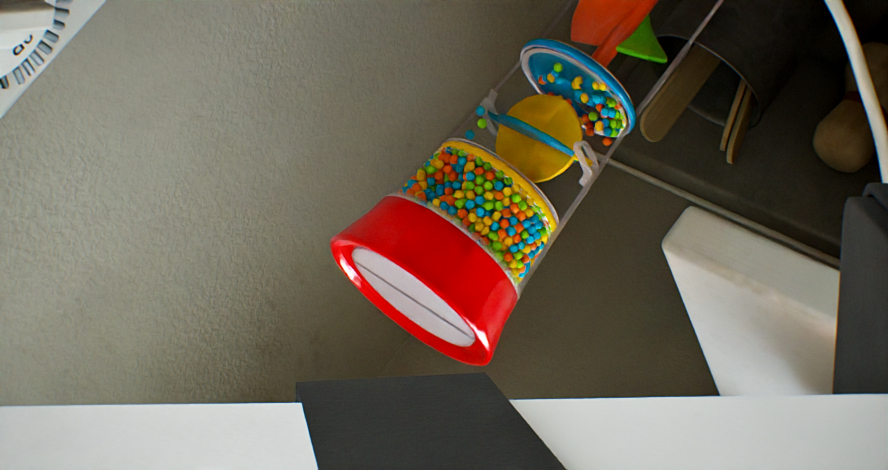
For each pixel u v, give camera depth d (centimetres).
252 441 8.9
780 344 71.6
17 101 67.7
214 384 83.7
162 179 75.7
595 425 9.1
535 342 91.9
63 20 62.3
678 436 8.9
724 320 73.4
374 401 9.3
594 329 91.2
